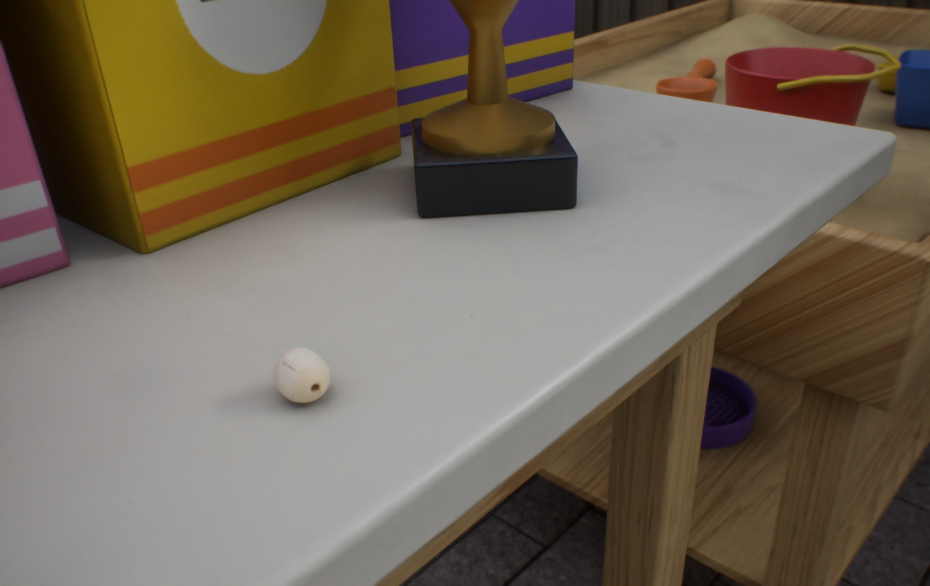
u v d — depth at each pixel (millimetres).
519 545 1109
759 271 290
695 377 441
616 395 330
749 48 1223
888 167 373
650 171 337
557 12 427
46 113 288
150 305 251
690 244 274
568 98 440
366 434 191
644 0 1879
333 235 292
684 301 249
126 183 271
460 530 273
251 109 298
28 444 192
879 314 560
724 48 1240
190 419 198
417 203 299
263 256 279
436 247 280
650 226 288
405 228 295
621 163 347
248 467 182
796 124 385
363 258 274
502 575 1064
